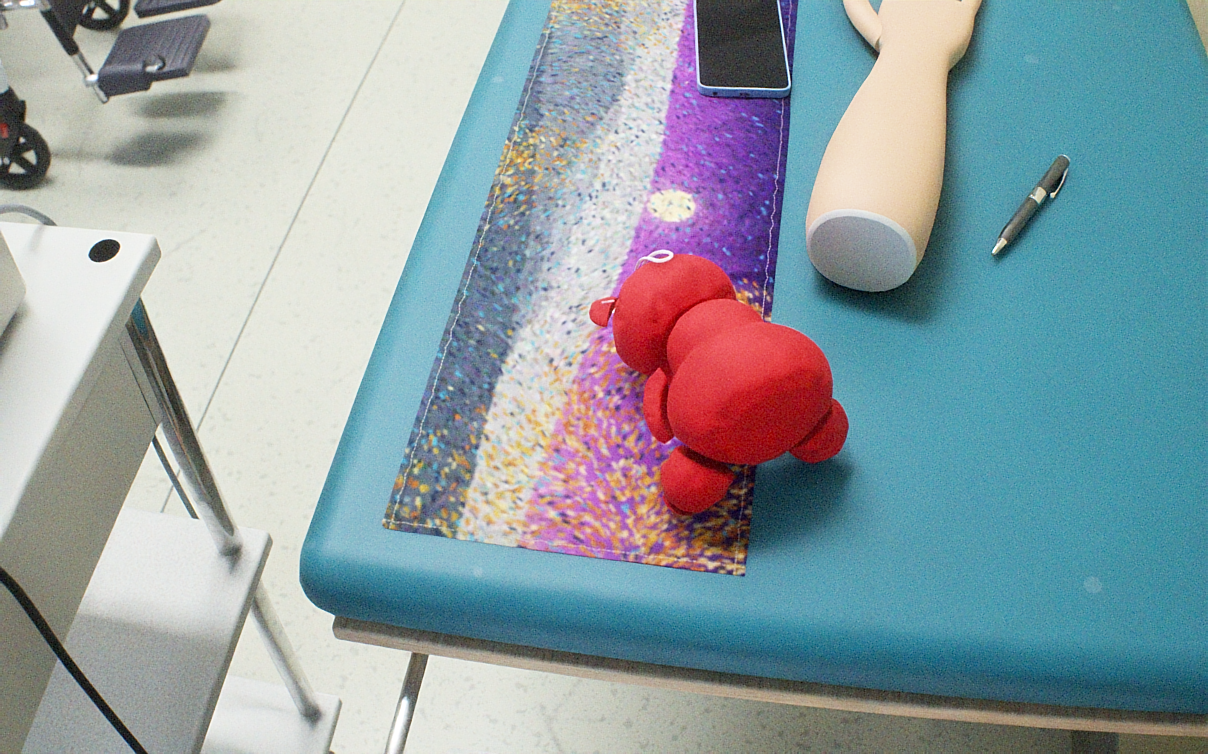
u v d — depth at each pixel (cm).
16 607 65.0
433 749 135.2
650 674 72.3
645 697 139.5
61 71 223.9
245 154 204.4
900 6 103.1
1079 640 66.4
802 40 104.4
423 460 75.2
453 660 142.8
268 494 158.4
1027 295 84.2
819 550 70.8
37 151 193.5
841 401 78.1
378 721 137.5
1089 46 104.9
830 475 74.3
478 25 228.4
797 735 136.0
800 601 68.6
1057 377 79.2
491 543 71.3
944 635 67.1
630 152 94.2
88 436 72.3
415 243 88.9
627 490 73.7
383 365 80.6
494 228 88.6
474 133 96.2
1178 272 85.7
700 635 68.3
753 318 70.1
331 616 146.6
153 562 98.1
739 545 71.0
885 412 77.4
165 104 214.9
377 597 70.6
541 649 73.4
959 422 76.8
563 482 74.1
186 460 88.6
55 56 227.5
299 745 120.8
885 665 67.4
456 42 224.8
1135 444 75.4
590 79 100.5
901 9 102.6
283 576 150.3
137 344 78.7
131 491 158.6
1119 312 83.1
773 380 66.3
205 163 203.2
